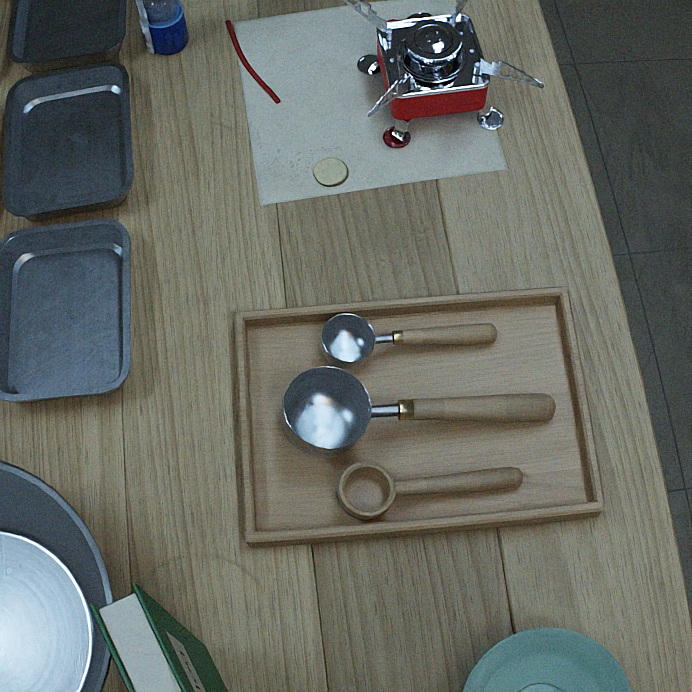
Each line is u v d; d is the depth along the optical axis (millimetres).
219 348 844
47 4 1002
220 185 905
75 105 946
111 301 862
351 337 837
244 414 797
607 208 1880
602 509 761
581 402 794
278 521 781
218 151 920
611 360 830
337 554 775
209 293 864
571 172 902
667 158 1922
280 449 804
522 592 759
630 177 1906
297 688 736
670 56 2024
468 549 774
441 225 883
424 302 831
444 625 751
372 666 741
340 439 803
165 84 953
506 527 779
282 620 756
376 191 898
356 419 806
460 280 862
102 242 882
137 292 866
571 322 820
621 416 811
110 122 936
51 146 928
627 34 2047
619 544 771
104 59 960
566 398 813
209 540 782
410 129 923
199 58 964
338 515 782
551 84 941
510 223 882
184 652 587
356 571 770
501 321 841
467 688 693
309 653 746
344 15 980
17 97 931
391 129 922
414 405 779
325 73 951
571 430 803
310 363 831
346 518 781
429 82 878
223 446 811
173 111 940
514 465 793
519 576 764
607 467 795
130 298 836
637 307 1799
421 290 859
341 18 978
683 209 1876
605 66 2013
